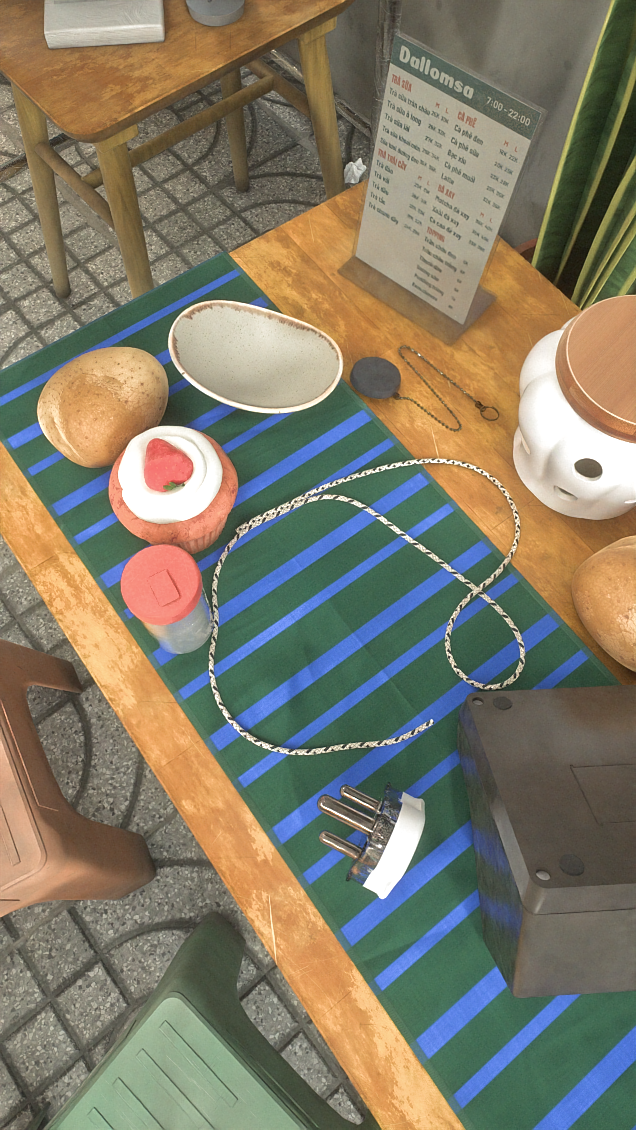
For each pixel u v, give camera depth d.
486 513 0.472
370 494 0.475
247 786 0.404
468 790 0.387
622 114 0.722
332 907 0.381
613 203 0.715
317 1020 0.362
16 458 0.482
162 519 0.403
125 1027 0.787
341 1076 0.772
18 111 0.866
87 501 0.470
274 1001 0.798
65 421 0.429
